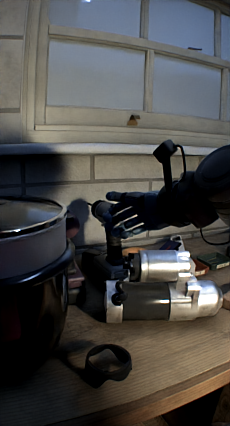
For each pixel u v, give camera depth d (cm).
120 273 75.0
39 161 87.2
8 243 36.1
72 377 46.6
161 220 41.3
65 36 89.8
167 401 43.2
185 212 37.1
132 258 59.0
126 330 60.6
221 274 88.0
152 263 58.2
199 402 86.5
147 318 61.0
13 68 76.1
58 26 87.1
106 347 50.1
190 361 51.3
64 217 45.2
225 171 31.5
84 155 93.3
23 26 73.3
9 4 69.2
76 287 69.4
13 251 36.8
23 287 37.1
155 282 63.8
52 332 45.1
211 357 52.2
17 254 37.2
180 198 36.0
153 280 59.4
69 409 39.7
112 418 38.8
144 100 109.9
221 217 36.2
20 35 73.9
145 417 42.1
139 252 60.1
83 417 38.4
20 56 75.9
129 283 62.8
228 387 68.5
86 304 70.0
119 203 48.7
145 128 111.9
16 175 85.3
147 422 105.1
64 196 93.7
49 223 40.5
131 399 42.4
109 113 104.0
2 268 36.4
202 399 85.0
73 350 53.6
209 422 81.7
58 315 45.7
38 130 92.6
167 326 62.3
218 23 119.3
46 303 42.4
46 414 38.2
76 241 99.6
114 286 60.9
